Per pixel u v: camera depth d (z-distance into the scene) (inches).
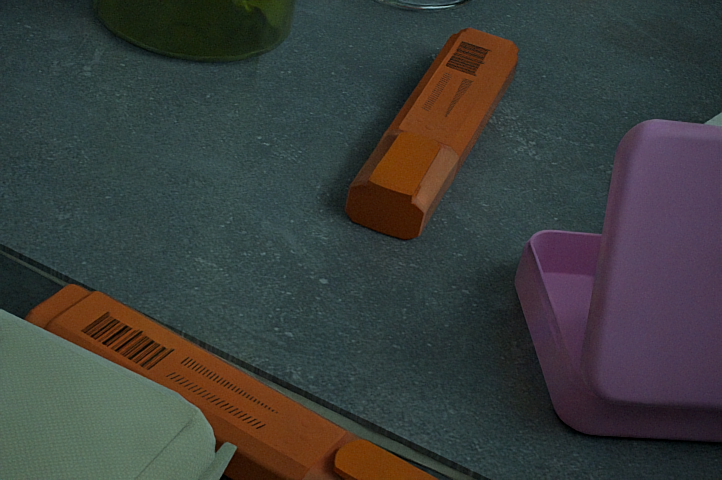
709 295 15.53
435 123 19.61
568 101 21.96
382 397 16.15
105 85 20.02
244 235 17.97
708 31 24.69
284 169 19.22
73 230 17.44
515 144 20.74
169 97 20.07
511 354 17.12
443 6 23.33
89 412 11.39
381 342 16.87
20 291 16.60
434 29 22.96
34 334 12.01
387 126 20.50
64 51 20.51
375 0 23.18
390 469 14.50
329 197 18.92
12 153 18.42
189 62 20.87
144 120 19.53
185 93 20.22
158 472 11.15
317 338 16.72
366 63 21.75
